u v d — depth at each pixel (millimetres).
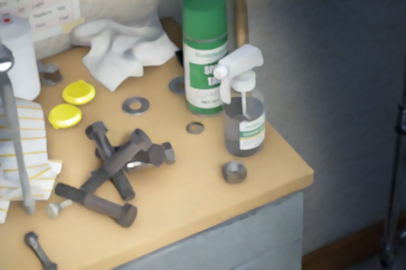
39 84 1666
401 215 2578
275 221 1580
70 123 1619
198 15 1509
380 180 2465
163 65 1733
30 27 1591
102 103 1666
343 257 2545
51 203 1507
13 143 1402
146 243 1450
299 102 2165
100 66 1710
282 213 1577
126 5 1802
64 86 1700
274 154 1568
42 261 1412
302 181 1538
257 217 1553
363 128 2319
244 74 1481
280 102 2137
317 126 2238
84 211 1493
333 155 2323
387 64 2230
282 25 2012
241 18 1859
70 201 1499
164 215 1483
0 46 1297
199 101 1613
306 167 1545
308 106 2186
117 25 1814
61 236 1459
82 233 1462
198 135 1604
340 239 2526
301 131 2222
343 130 2289
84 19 1777
